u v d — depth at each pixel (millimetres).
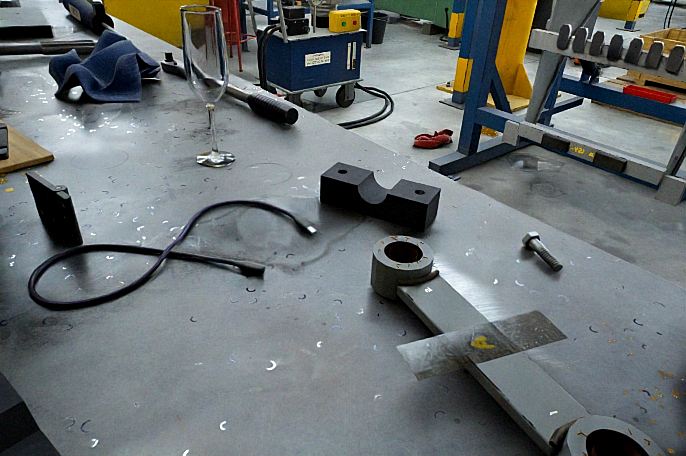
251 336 483
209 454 379
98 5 1401
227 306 516
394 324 506
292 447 387
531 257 617
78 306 507
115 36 1109
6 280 535
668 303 556
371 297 539
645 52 1904
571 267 603
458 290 556
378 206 665
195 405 415
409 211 647
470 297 547
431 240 638
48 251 581
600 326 519
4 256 569
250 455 380
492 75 2698
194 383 433
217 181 743
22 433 367
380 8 6557
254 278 557
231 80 1156
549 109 2800
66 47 1236
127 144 835
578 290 567
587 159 2187
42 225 624
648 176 2026
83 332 478
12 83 1055
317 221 662
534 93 2329
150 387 428
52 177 728
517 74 4000
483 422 414
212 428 398
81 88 1054
